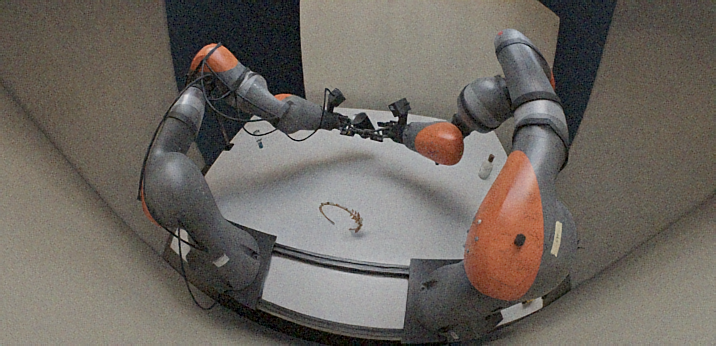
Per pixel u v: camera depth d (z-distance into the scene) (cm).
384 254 62.1
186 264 107.6
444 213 72.9
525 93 22.8
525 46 20.7
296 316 43.7
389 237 66.4
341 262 57.4
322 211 67.0
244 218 68.5
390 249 63.3
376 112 123.1
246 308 98.5
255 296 45.0
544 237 14.2
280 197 76.8
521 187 18.7
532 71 20.9
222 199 74.0
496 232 18.7
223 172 85.8
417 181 84.0
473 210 73.4
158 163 20.6
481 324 28.3
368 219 71.3
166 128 25.1
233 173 85.4
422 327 41.2
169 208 21.4
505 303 23.1
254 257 53.3
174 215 22.7
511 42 22.6
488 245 18.9
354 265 56.4
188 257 35.1
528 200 17.2
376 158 93.3
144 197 17.0
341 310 48.5
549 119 18.0
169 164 22.4
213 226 34.8
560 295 79.7
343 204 75.5
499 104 36.9
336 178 84.4
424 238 65.9
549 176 16.8
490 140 109.1
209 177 83.1
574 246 11.9
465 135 59.4
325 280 55.2
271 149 97.7
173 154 24.6
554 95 18.4
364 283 55.1
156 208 19.2
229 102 48.6
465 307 29.3
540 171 17.6
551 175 16.8
